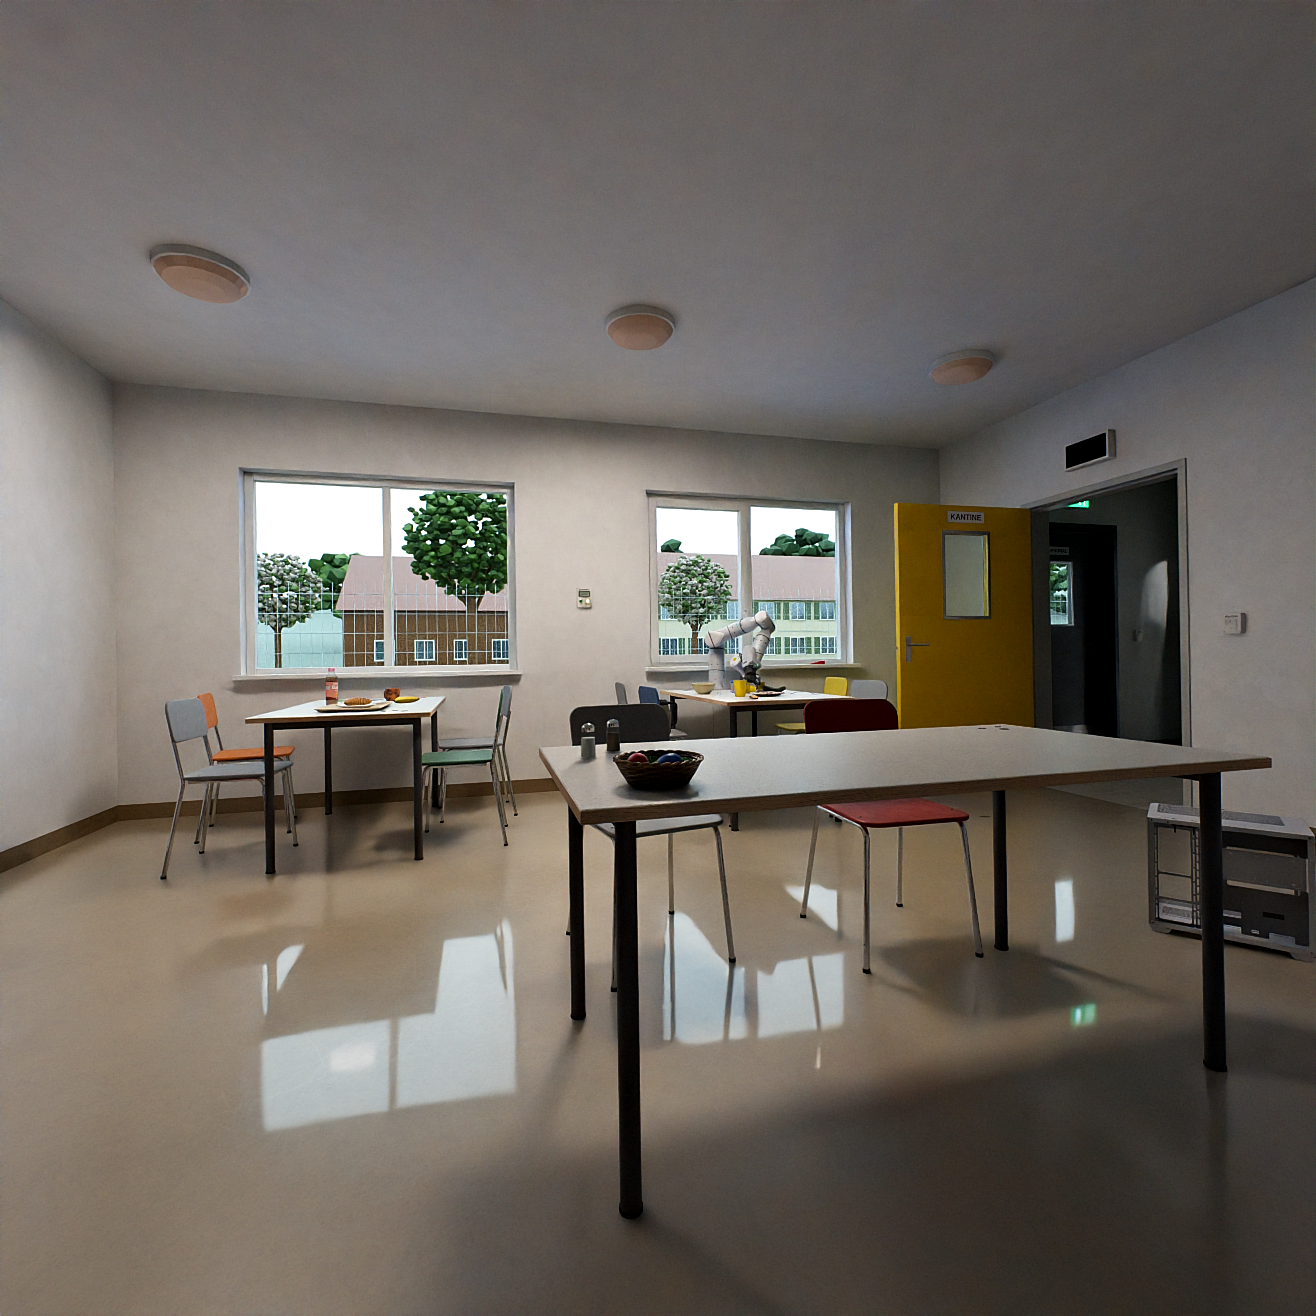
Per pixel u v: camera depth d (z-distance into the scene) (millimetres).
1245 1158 1270
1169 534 6523
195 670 4278
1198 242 2906
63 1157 1318
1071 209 2676
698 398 4579
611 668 5012
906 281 3177
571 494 4941
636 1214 1156
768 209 2649
